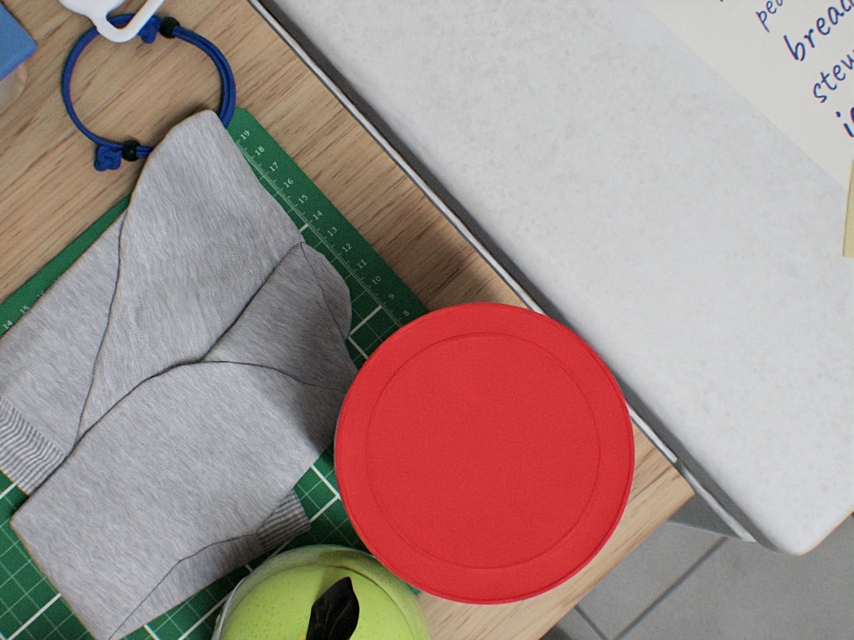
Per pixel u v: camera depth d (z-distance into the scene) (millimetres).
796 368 636
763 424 633
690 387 636
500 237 651
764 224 645
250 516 556
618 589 1459
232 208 569
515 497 402
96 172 589
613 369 648
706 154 649
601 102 653
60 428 569
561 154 650
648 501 570
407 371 407
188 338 573
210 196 569
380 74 655
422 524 401
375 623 486
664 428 648
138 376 571
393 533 401
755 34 656
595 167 649
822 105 651
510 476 403
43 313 576
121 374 571
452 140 651
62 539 558
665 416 640
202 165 567
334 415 560
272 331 568
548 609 566
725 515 708
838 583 1458
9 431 570
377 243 584
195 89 593
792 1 657
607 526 401
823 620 1453
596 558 568
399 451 404
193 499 562
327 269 578
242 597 502
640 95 653
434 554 400
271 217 571
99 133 591
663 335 639
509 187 648
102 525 559
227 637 492
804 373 636
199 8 598
